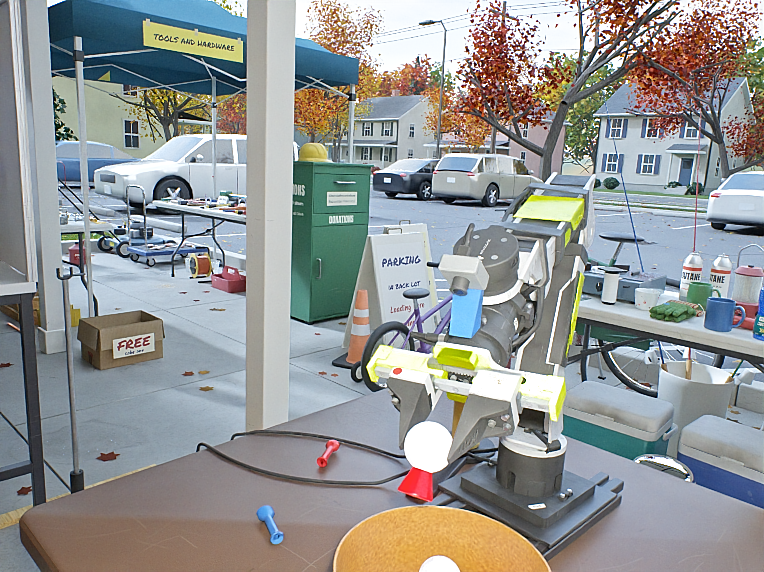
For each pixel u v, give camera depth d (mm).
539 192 819
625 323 2098
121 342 3416
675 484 1013
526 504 818
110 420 2769
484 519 601
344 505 905
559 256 697
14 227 1966
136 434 2644
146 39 3656
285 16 1848
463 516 611
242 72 6016
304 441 1104
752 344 1829
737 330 1947
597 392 2463
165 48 3748
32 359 1887
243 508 885
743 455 1996
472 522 608
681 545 846
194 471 981
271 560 774
